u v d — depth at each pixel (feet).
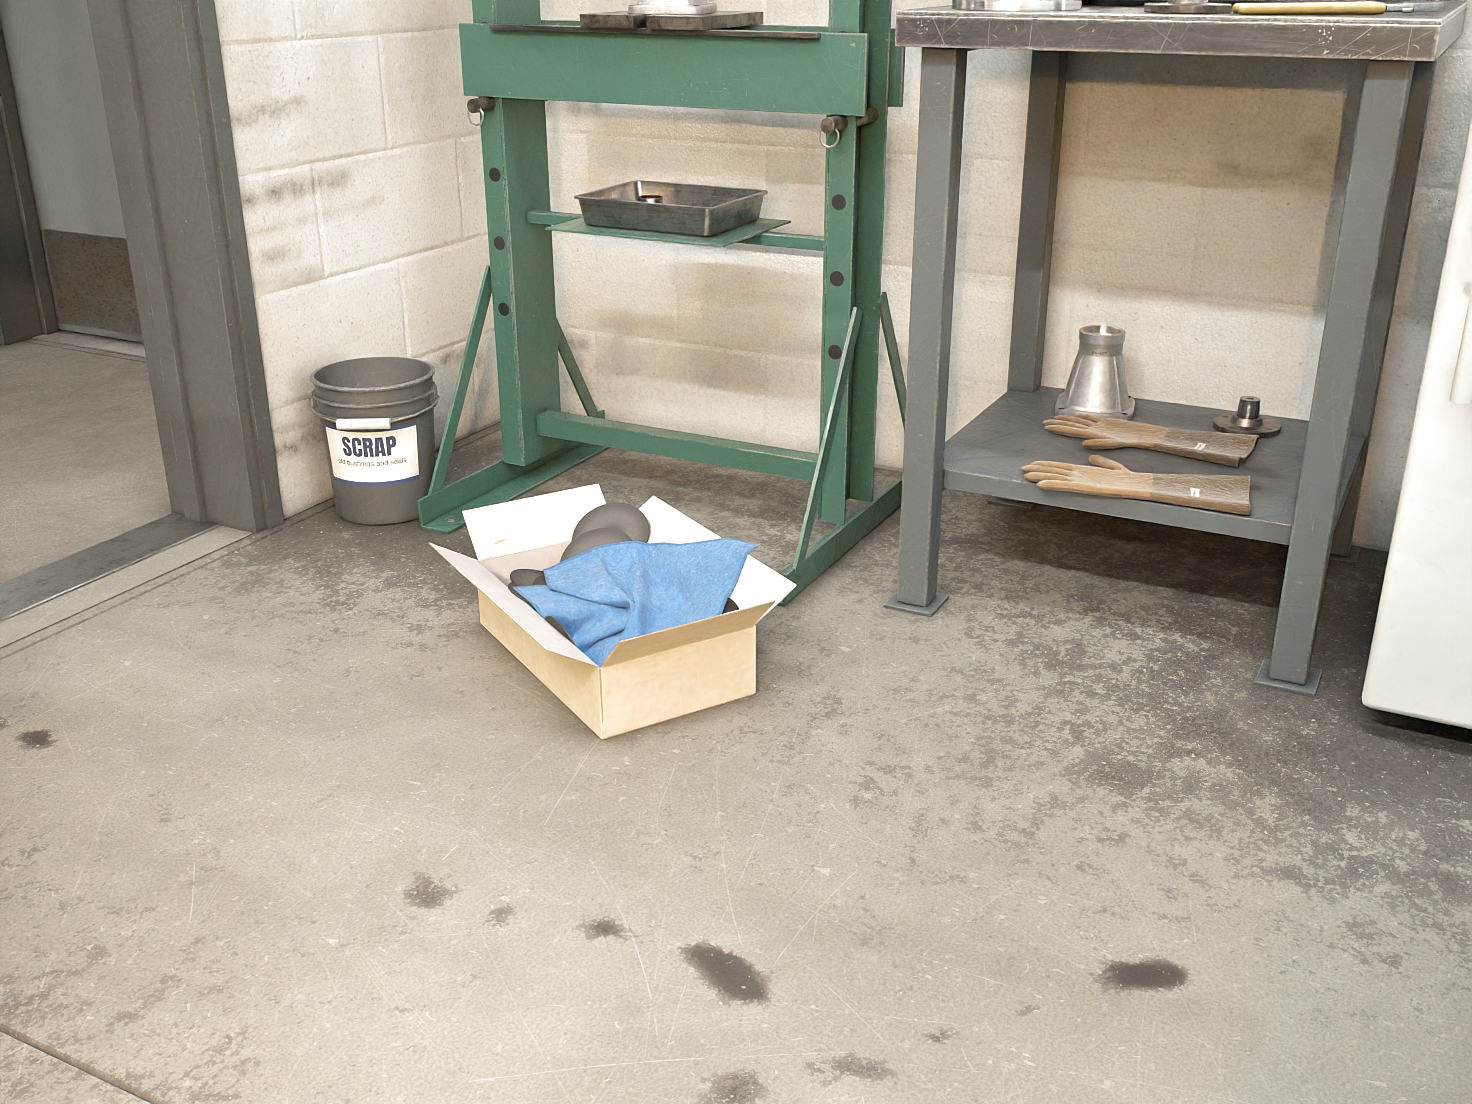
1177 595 7.538
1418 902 5.115
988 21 6.084
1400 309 7.610
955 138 6.495
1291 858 5.363
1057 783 5.846
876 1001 4.639
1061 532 8.352
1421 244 7.457
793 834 5.513
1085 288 8.350
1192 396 8.277
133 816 5.639
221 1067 4.373
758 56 7.242
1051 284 8.434
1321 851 5.404
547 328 8.893
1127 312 8.284
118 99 7.610
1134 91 7.850
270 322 8.185
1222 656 6.889
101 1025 4.546
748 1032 4.508
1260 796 5.754
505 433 8.920
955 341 8.833
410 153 8.978
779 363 9.457
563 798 5.750
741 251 9.308
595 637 6.700
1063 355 8.550
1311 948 4.881
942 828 5.549
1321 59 7.377
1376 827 5.550
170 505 8.789
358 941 4.926
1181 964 4.805
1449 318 5.465
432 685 6.635
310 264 8.383
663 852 5.405
